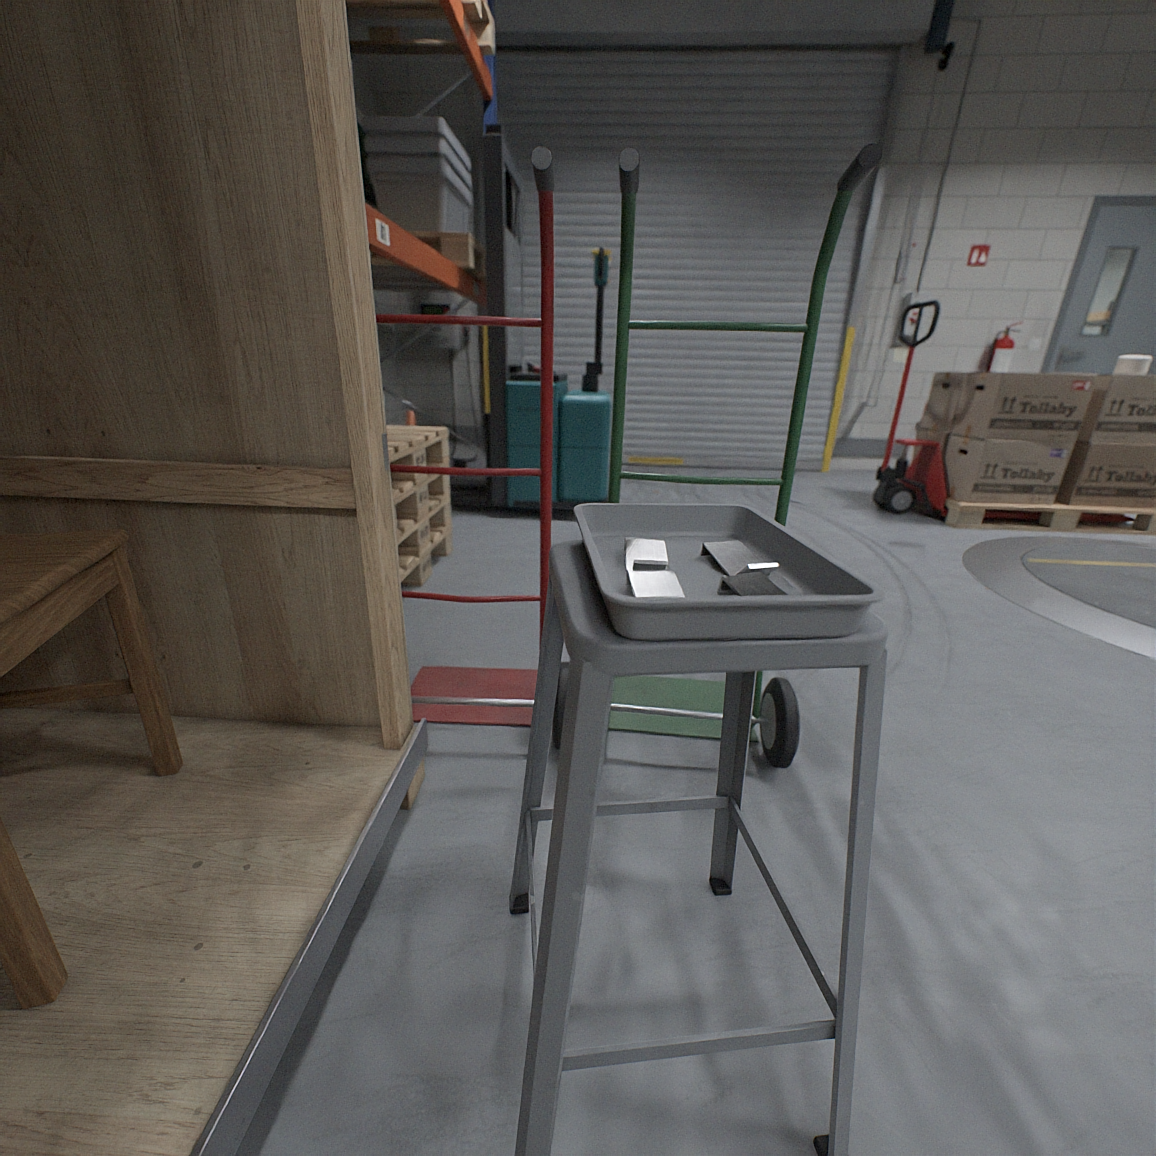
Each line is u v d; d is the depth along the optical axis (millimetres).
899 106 4095
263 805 945
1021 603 2198
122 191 834
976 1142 659
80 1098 573
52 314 901
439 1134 651
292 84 775
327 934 750
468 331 4920
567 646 450
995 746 1354
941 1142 658
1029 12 3978
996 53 4064
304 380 914
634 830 1078
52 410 957
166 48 770
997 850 1059
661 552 580
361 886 856
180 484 969
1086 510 3191
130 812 925
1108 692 1602
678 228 4508
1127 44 4010
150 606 1081
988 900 958
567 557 601
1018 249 4472
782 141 4283
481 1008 777
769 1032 564
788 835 1077
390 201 2804
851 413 4975
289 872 824
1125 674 1702
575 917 484
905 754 1316
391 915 902
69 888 793
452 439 5241
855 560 2666
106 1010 649
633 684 1562
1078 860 1043
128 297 885
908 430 4998
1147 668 1741
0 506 1025
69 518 1026
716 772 1239
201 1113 563
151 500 983
